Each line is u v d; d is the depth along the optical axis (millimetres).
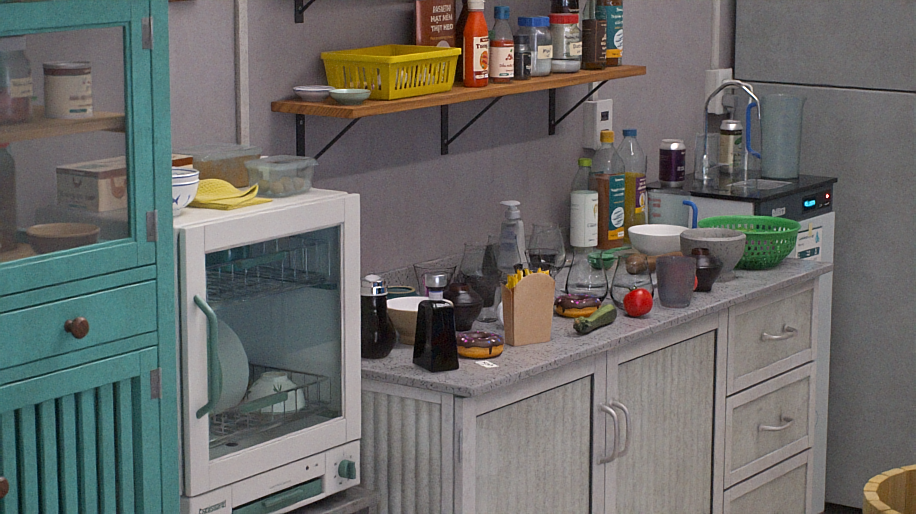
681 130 5517
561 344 4077
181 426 3463
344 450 3803
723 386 4605
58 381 3161
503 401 3881
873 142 5442
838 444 5632
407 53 4386
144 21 3226
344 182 4360
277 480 3653
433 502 3848
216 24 3983
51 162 3447
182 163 3693
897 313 5475
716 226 4992
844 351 5580
